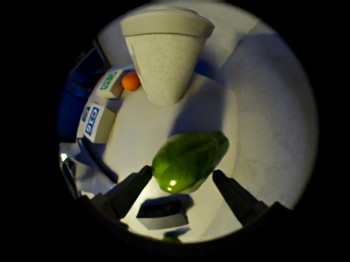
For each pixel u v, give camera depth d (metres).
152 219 0.066
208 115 0.187
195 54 0.055
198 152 0.076
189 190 0.064
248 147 0.157
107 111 0.092
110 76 0.088
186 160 0.067
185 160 0.067
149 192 0.116
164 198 0.122
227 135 0.194
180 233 0.088
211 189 0.154
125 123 0.130
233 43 0.172
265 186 0.066
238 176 0.155
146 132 0.142
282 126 0.067
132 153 0.125
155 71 0.063
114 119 0.122
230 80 0.283
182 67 0.068
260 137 0.125
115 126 0.121
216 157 0.088
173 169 0.062
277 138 0.077
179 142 0.079
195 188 0.066
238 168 0.167
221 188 0.057
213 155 0.085
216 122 0.190
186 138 0.087
